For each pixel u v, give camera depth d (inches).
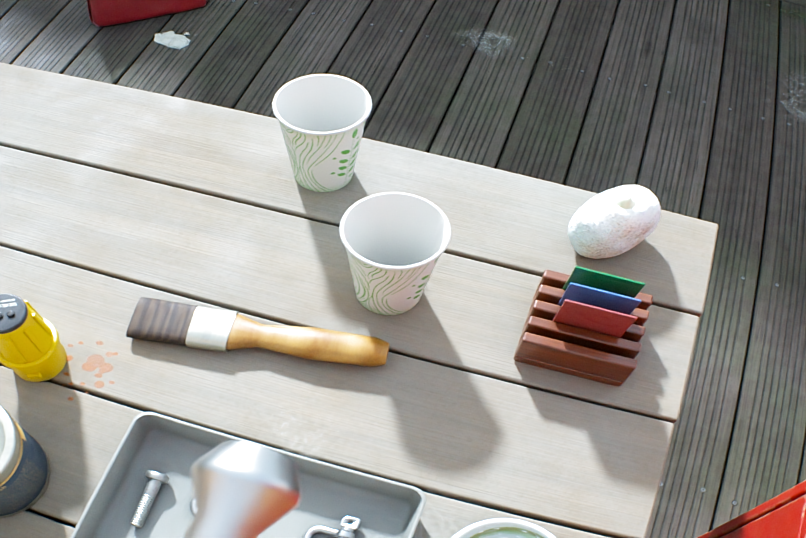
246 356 28.51
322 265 30.62
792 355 66.28
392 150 33.67
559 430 27.37
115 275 30.19
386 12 87.34
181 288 29.91
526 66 83.48
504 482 26.34
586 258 31.13
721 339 66.97
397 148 33.74
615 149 77.78
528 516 26.05
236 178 32.66
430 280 30.42
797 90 83.73
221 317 28.48
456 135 77.96
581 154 77.26
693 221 32.26
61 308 29.26
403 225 28.44
